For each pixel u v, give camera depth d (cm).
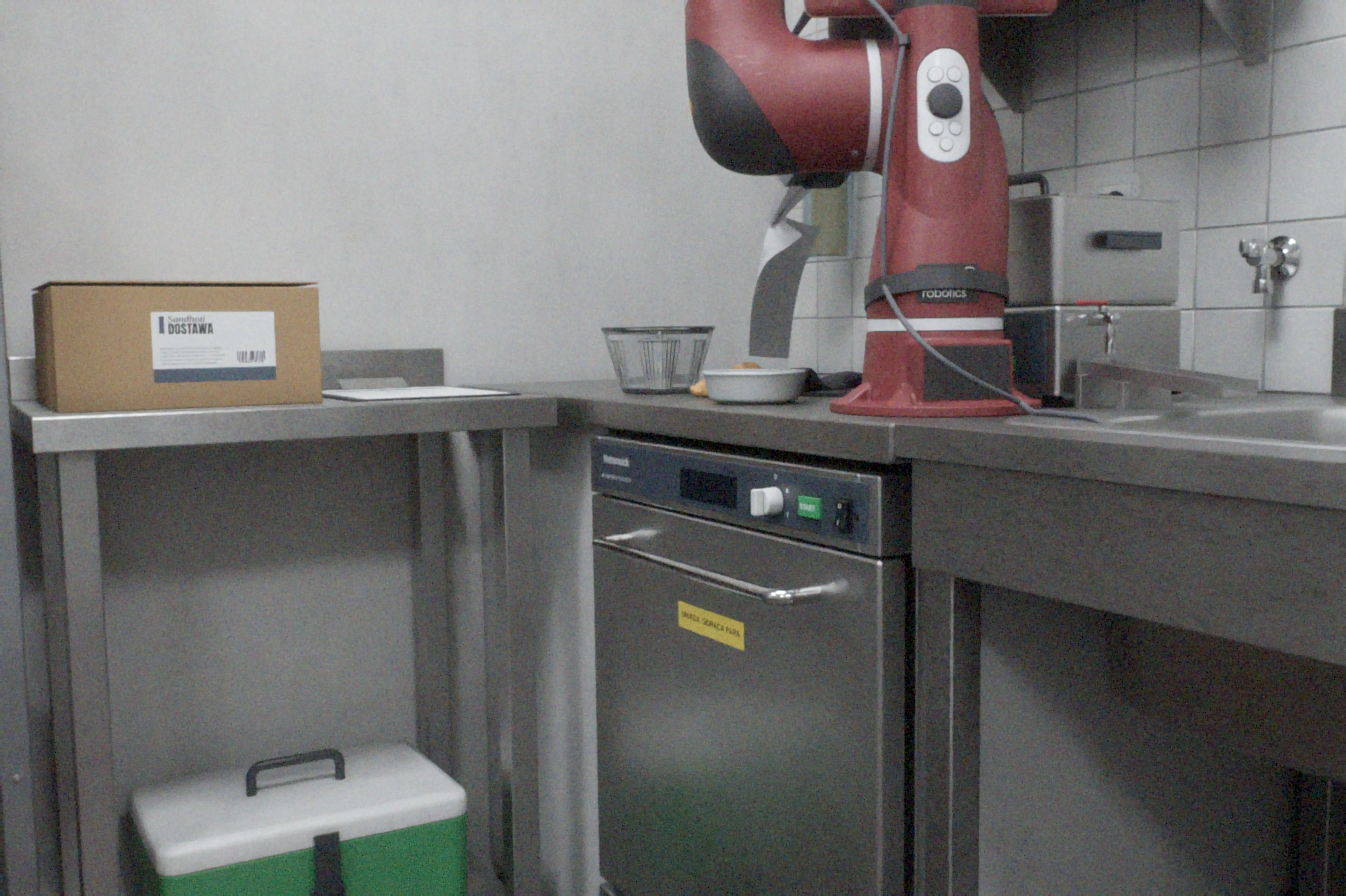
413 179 203.3
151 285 157.3
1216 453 86.7
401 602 207.3
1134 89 169.2
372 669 205.7
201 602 191.8
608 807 170.6
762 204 236.2
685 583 149.6
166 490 188.2
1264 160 153.4
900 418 120.8
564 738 188.9
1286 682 94.4
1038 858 129.1
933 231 124.2
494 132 209.4
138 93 182.4
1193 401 140.7
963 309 124.1
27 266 177.0
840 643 124.3
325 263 197.3
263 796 173.1
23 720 140.9
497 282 211.6
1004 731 125.5
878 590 119.0
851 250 222.5
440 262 206.5
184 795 173.8
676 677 152.7
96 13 179.0
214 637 193.1
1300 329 150.6
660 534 154.1
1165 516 92.0
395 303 203.3
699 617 147.1
